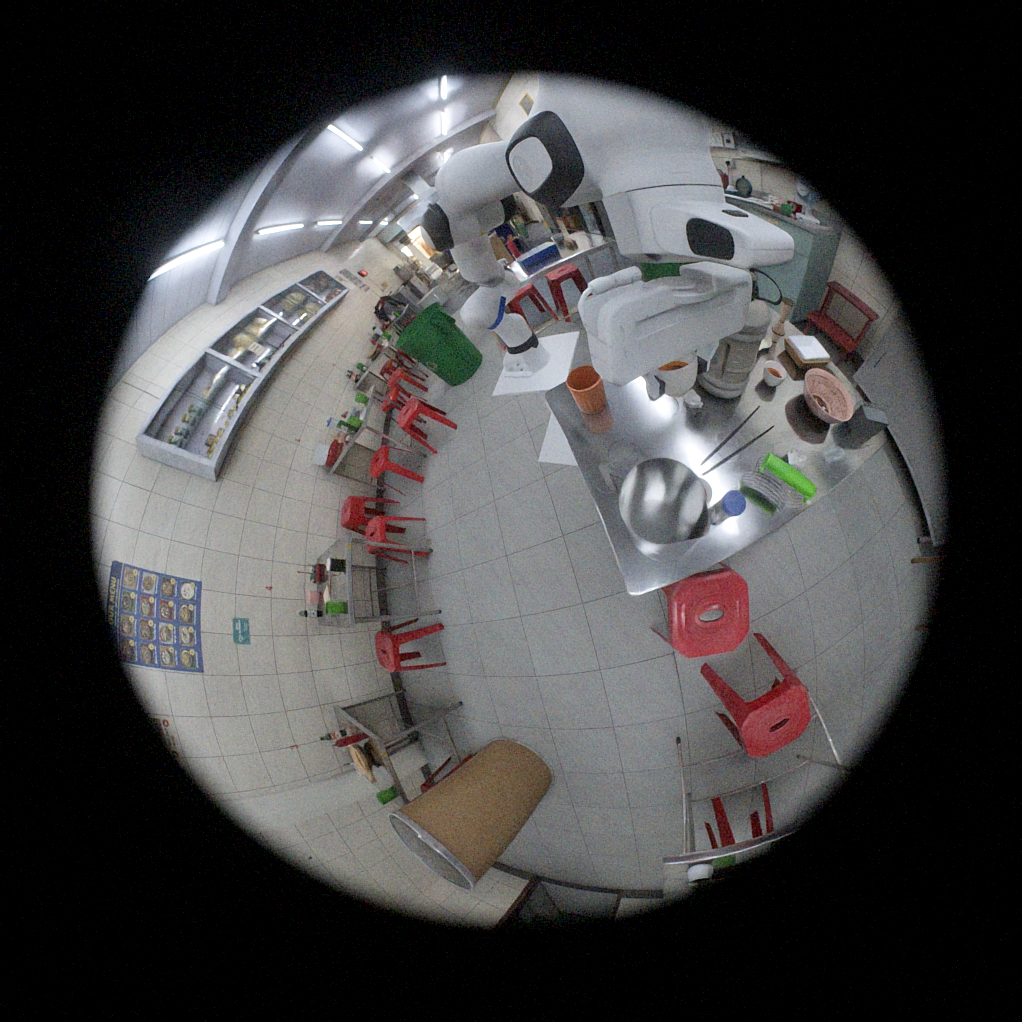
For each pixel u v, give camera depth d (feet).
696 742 1.772
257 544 3.394
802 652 1.347
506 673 3.911
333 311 7.316
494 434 5.700
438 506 6.099
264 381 3.890
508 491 5.016
